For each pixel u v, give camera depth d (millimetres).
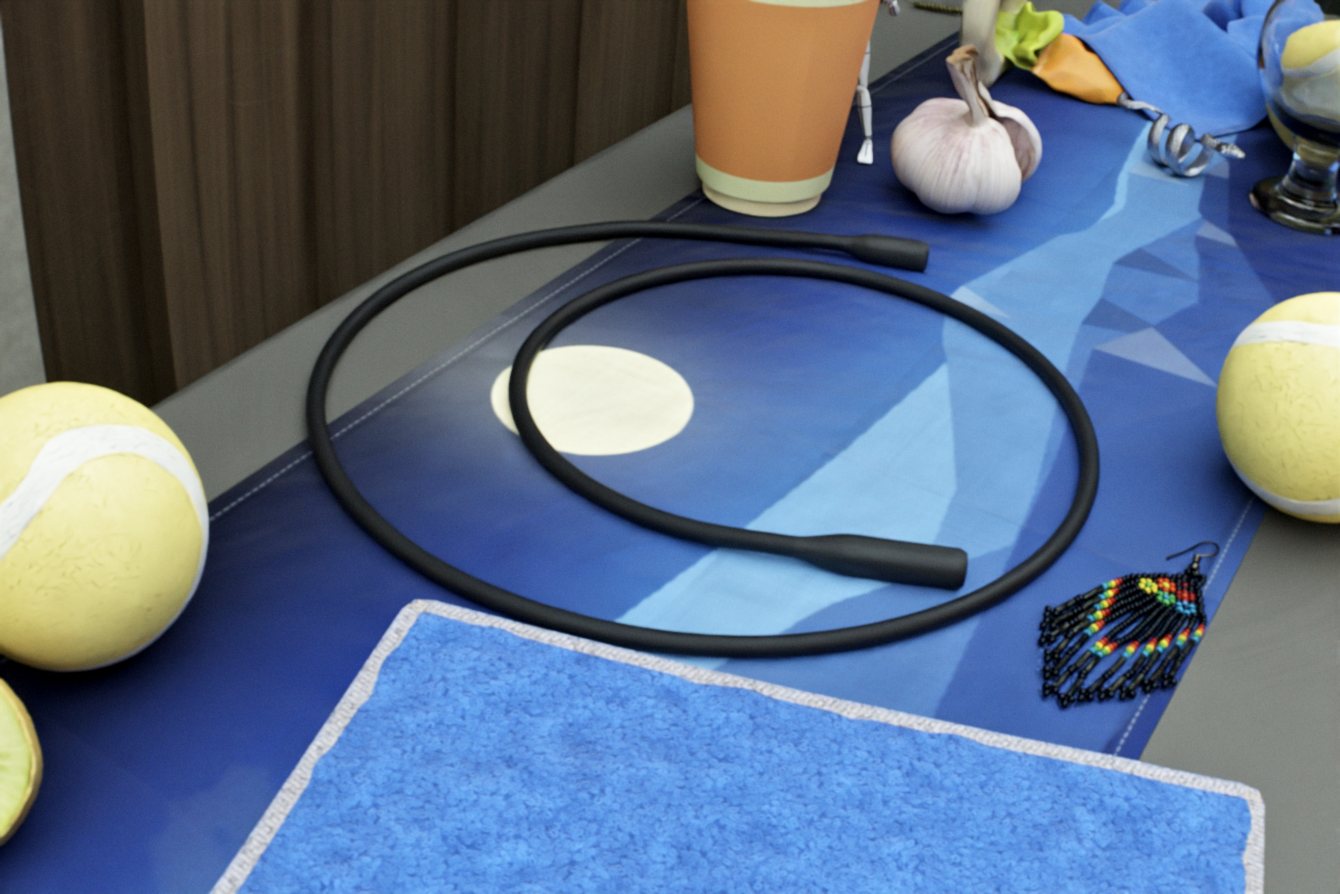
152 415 345
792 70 547
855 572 408
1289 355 424
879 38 773
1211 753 367
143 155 537
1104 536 438
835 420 475
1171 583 417
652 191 599
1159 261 590
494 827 318
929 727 360
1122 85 720
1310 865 336
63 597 312
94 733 331
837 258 565
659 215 580
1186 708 380
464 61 695
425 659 361
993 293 554
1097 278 573
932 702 373
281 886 297
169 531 329
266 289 627
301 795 320
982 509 443
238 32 561
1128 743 366
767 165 570
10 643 317
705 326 515
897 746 354
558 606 390
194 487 342
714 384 485
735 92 555
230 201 587
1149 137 663
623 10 788
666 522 416
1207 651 399
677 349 501
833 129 574
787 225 583
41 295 513
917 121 592
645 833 322
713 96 563
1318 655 401
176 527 331
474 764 334
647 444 454
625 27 796
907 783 344
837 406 482
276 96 596
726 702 361
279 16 582
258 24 571
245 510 407
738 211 587
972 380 503
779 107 556
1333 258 611
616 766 338
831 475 450
